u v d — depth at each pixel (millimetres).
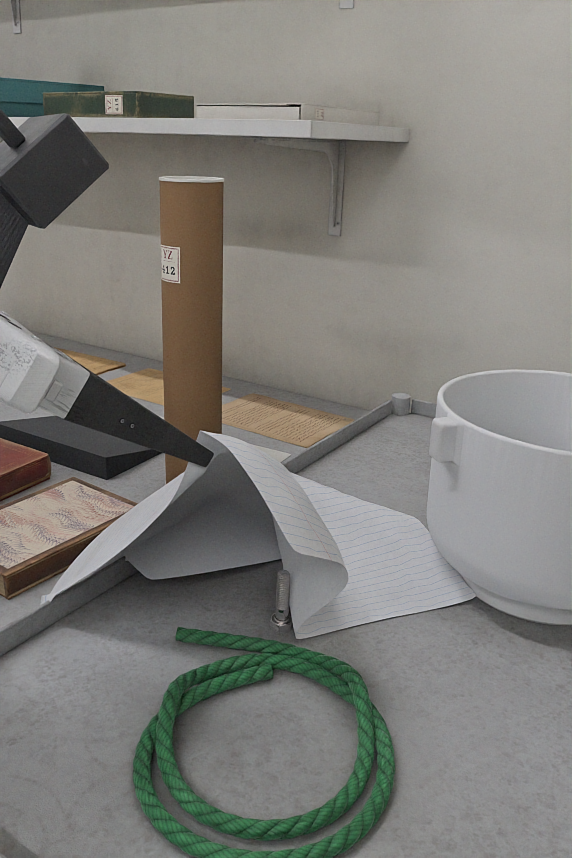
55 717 461
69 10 1411
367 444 898
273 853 366
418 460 858
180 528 646
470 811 405
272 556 636
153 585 603
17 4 1475
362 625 562
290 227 1285
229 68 1260
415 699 488
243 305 1386
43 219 353
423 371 1226
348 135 974
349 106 1165
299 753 441
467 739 455
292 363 1363
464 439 538
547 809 407
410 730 462
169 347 886
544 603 536
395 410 996
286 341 1357
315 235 1263
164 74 1335
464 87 1062
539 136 1027
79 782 414
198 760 433
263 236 1320
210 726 459
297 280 1307
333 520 669
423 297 1189
